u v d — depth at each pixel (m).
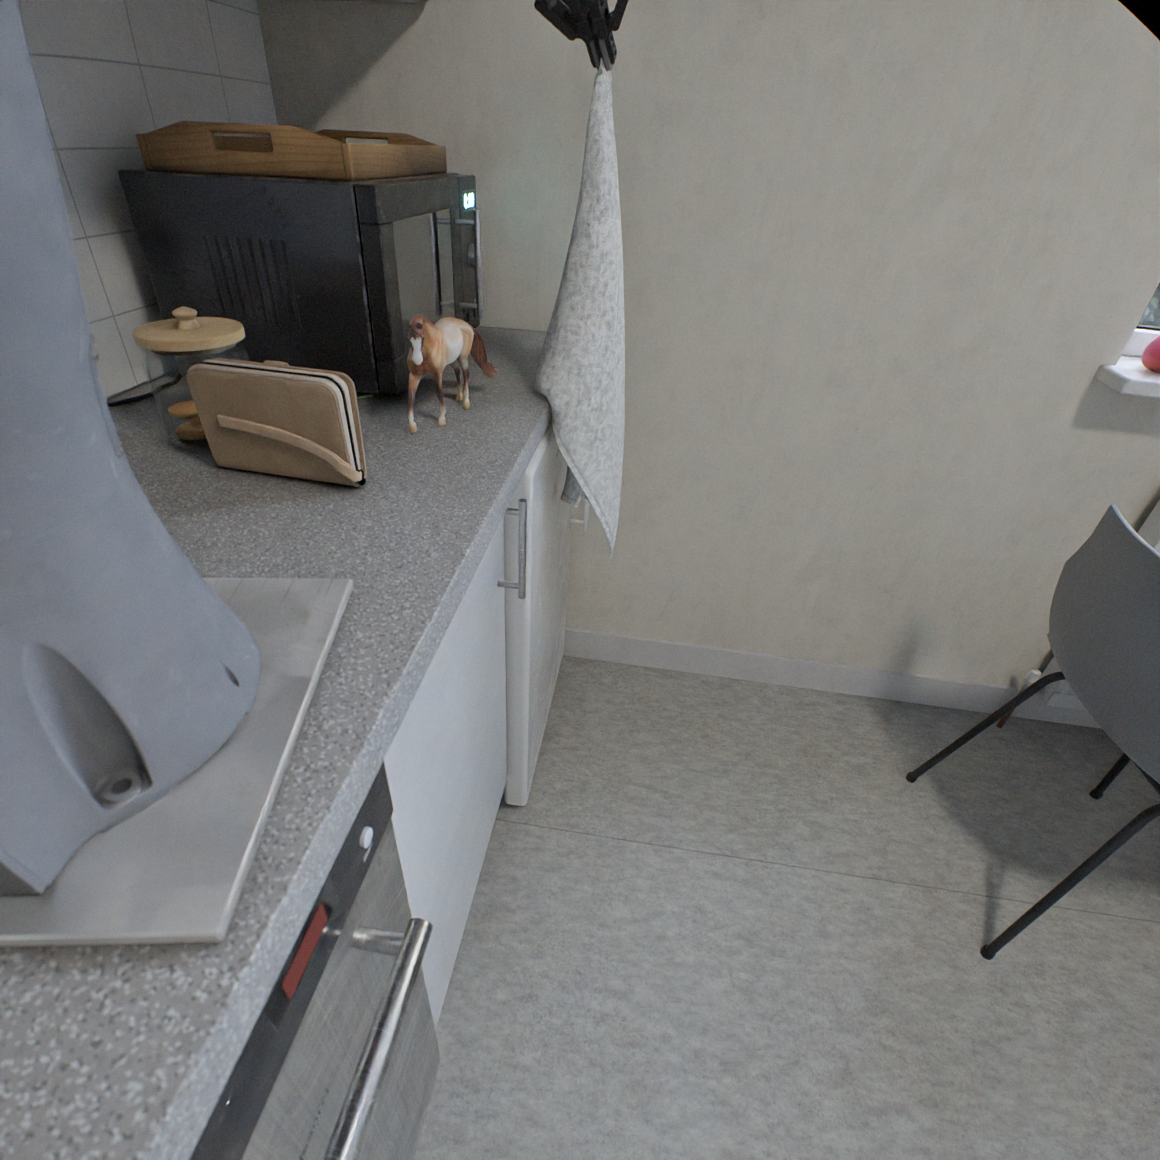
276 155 0.789
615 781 1.519
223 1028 0.288
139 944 0.308
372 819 0.516
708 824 1.433
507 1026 1.085
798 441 1.409
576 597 1.761
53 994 0.288
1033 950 1.231
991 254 1.147
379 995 0.607
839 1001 1.141
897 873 1.354
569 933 1.220
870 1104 1.016
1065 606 1.143
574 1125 0.978
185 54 0.952
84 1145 0.245
